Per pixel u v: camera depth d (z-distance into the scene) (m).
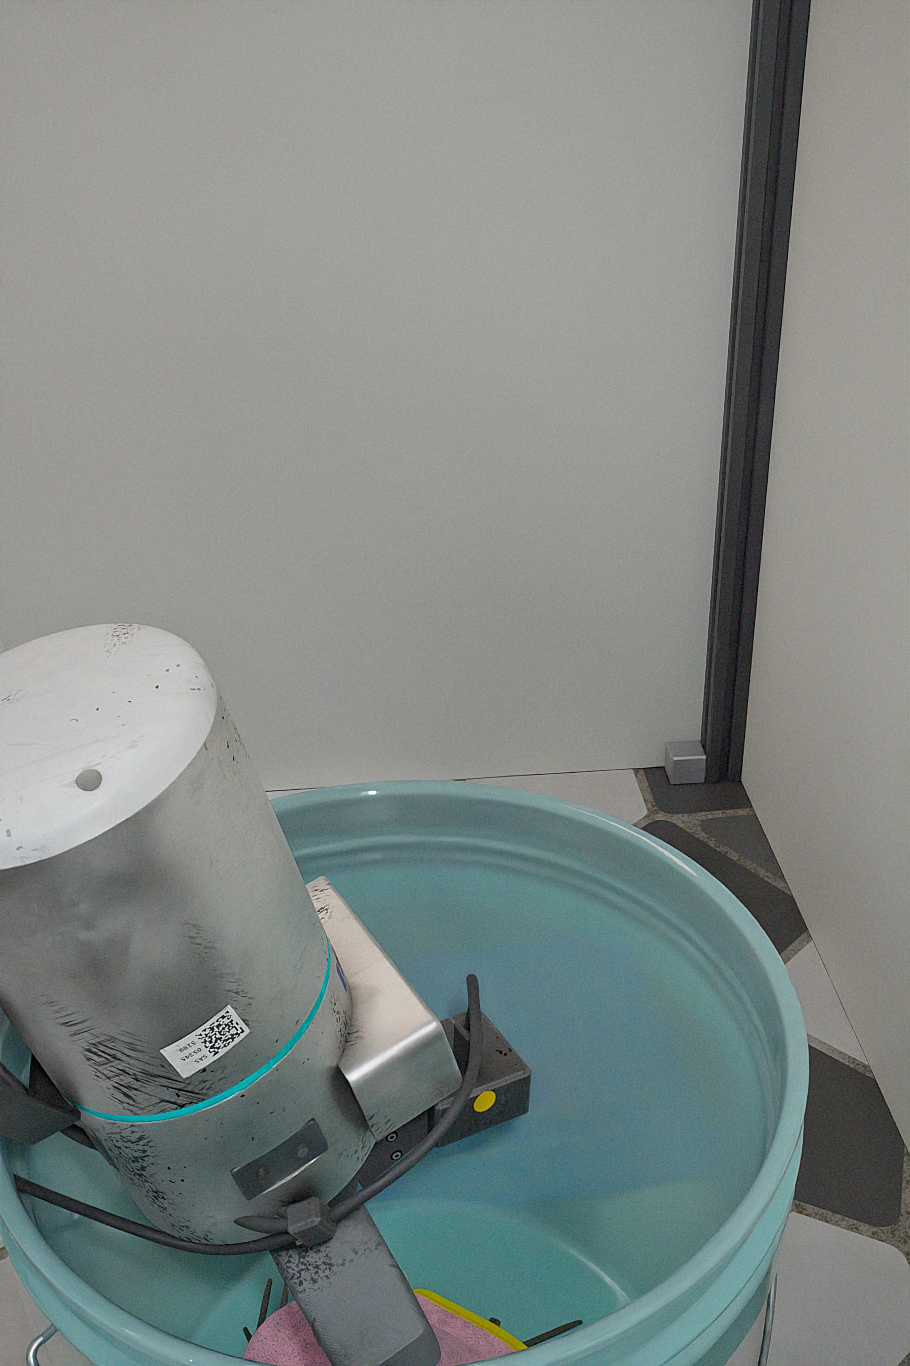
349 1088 0.448
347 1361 0.478
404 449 1.017
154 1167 0.425
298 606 1.075
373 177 0.920
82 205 0.917
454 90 0.897
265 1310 0.702
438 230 0.940
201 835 0.369
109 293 0.947
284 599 1.071
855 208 0.801
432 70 0.890
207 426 0.998
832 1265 0.741
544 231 0.945
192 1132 0.412
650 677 1.128
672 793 1.138
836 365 0.850
